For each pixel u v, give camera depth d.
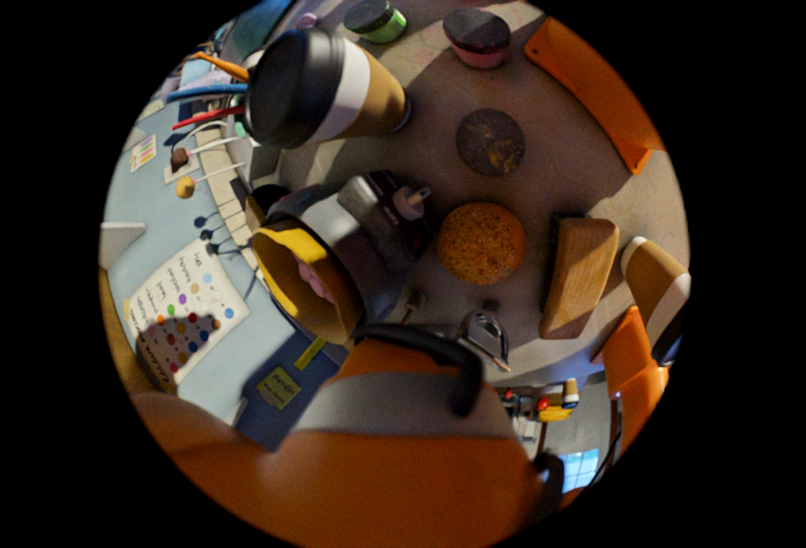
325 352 0.337
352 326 0.126
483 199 0.118
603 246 0.052
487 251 0.105
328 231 0.098
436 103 0.088
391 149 0.127
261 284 0.300
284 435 0.199
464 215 0.110
